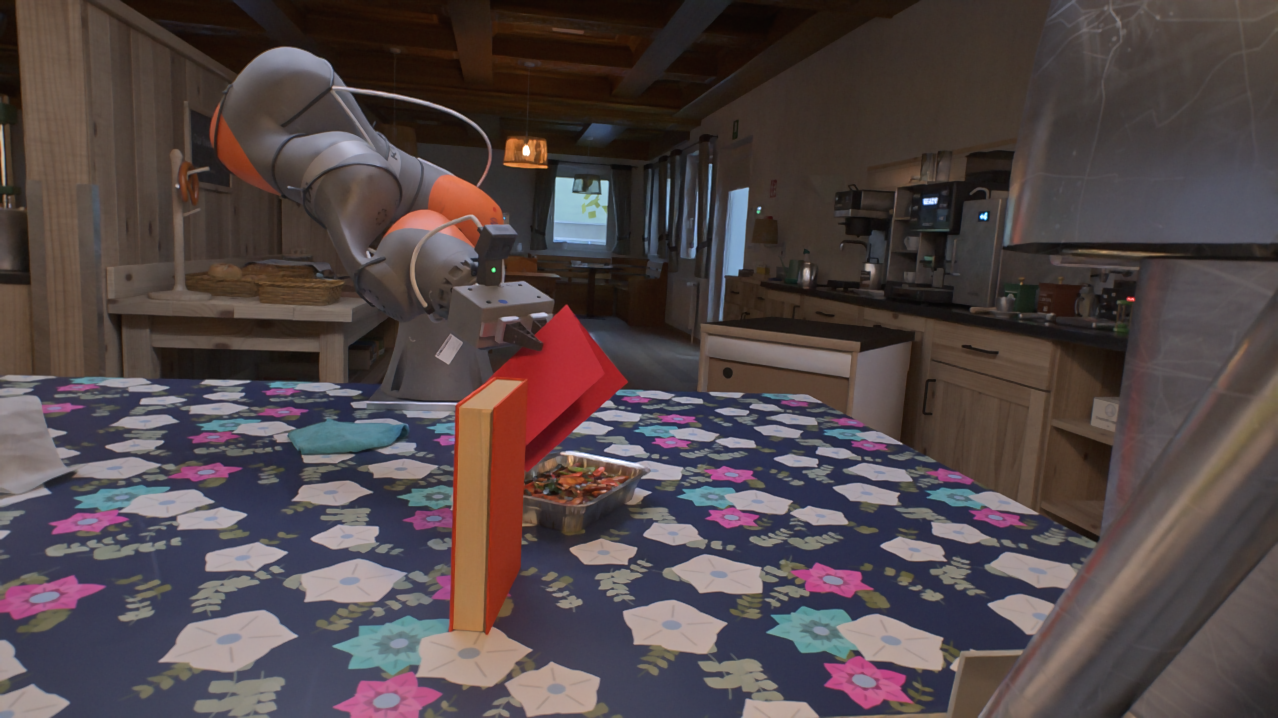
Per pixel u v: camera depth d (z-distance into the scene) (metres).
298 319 2.257
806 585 0.818
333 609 0.710
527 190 11.733
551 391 0.923
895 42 4.576
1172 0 0.164
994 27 3.663
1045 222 0.198
